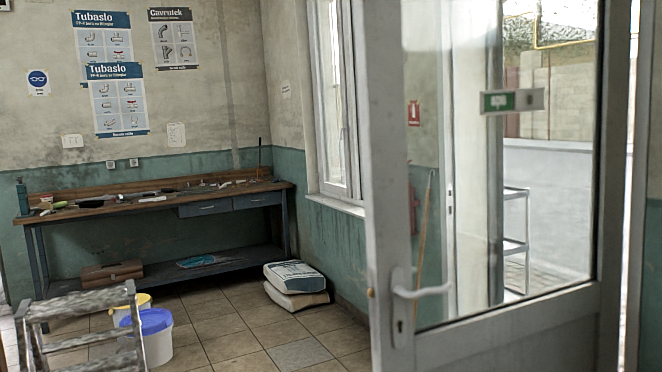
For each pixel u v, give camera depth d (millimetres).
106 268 3833
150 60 4080
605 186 1468
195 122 4300
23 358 1802
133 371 2321
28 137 3781
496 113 1261
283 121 4245
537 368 1465
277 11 4027
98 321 3642
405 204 1167
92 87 3922
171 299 3982
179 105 4224
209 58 4281
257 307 3708
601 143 1456
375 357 1219
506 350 1398
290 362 2878
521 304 1391
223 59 4333
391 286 1174
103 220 4085
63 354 3161
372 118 1098
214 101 4346
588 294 1499
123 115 4045
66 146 3898
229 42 4336
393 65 1104
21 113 3741
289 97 4036
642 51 1420
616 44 1408
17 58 3685
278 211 4704
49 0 3724
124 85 4020
